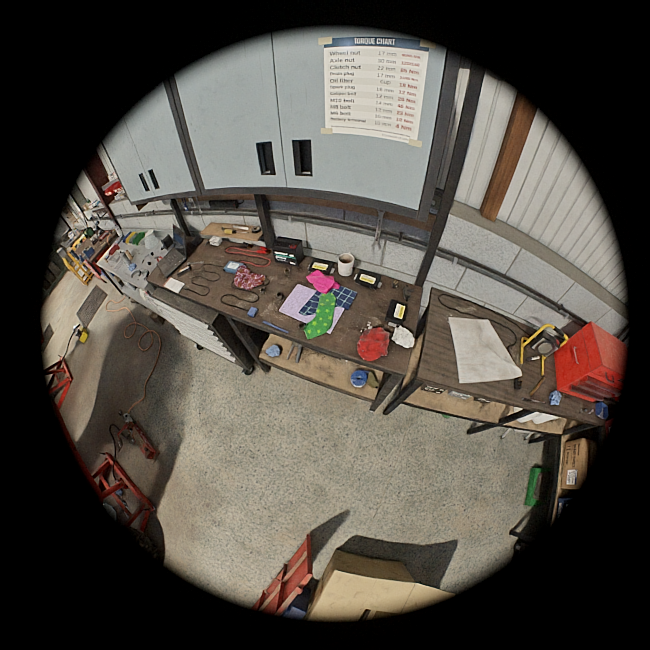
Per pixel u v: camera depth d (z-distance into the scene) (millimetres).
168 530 972
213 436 1550
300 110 386
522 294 949
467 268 1022
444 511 1191
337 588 674
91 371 1723
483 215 849
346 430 1628
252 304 1117
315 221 1140
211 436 1548
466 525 1076
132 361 1861
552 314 912
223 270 1237
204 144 511
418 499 1284
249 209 1195
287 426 1640
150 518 991
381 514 1240
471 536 1004
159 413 1594
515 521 976
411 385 1046
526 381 849
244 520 1174
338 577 726
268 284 1184
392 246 1120
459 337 995
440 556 948
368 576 730
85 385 1603
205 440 1522
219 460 1442
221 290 1172
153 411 1595
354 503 1304
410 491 1330
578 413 689
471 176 771
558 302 830
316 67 271
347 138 434
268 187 637
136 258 1538
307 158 539
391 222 1003
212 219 1371
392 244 1109
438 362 936
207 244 1415
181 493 1214
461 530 1058
